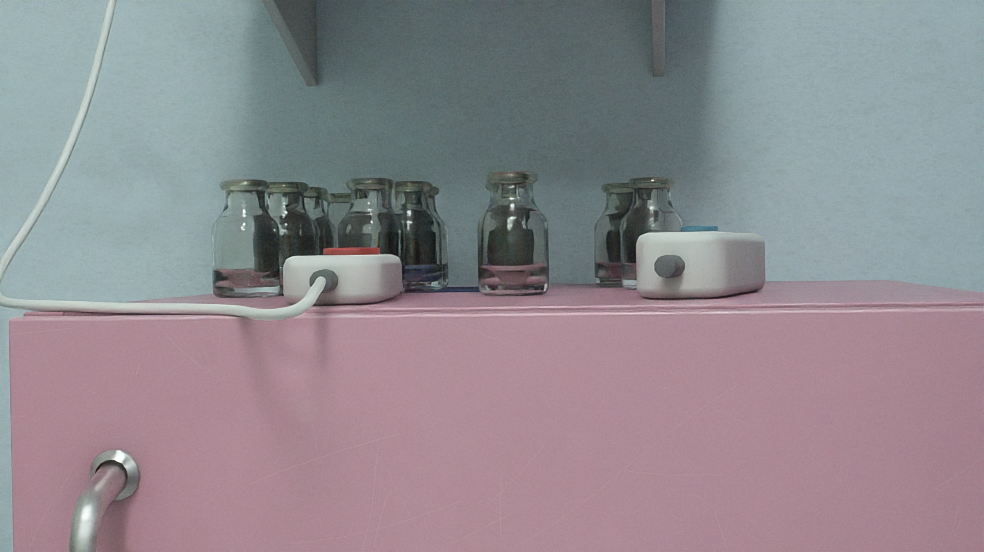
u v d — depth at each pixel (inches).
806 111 40.98
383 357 24.23
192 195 42.72
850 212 40.91
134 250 42.92
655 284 26.99
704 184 41.29
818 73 40.93
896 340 23.42
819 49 40.91
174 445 24.60
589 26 41.52
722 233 27.41
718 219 41.27
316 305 26.60
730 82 41.17
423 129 42.03
